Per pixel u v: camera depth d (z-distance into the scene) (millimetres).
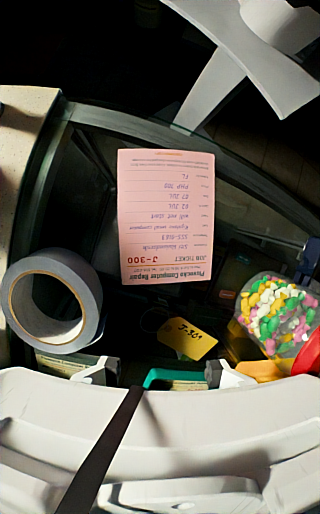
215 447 50
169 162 182
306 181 1187
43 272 150
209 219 207
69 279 156
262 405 69
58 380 82
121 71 784
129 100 864
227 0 115
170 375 246
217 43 159
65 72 717
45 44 586
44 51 610
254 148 1059
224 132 1004
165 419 65
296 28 101
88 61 717
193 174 190
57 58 660
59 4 435
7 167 152
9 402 55
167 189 190
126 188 184
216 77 327
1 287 146
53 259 149
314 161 1148
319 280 223
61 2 429
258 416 62
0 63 550
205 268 222
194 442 52
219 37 150
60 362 219
